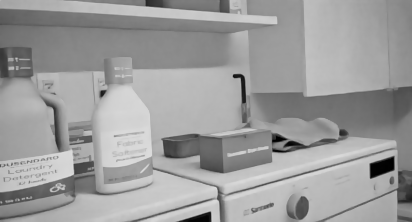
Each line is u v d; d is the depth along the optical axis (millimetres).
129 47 1539
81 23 1338
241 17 1509
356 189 1104
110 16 1230
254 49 1883
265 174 901
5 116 670
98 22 1336
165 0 1379
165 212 749
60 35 1382
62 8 1109
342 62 1812
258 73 1873
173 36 1658
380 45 2004
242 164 957
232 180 858
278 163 1002
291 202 923
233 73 1858
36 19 1212
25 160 687
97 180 805
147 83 1587
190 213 768
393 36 2081
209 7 1478
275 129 1329
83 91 1433
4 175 669
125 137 805
